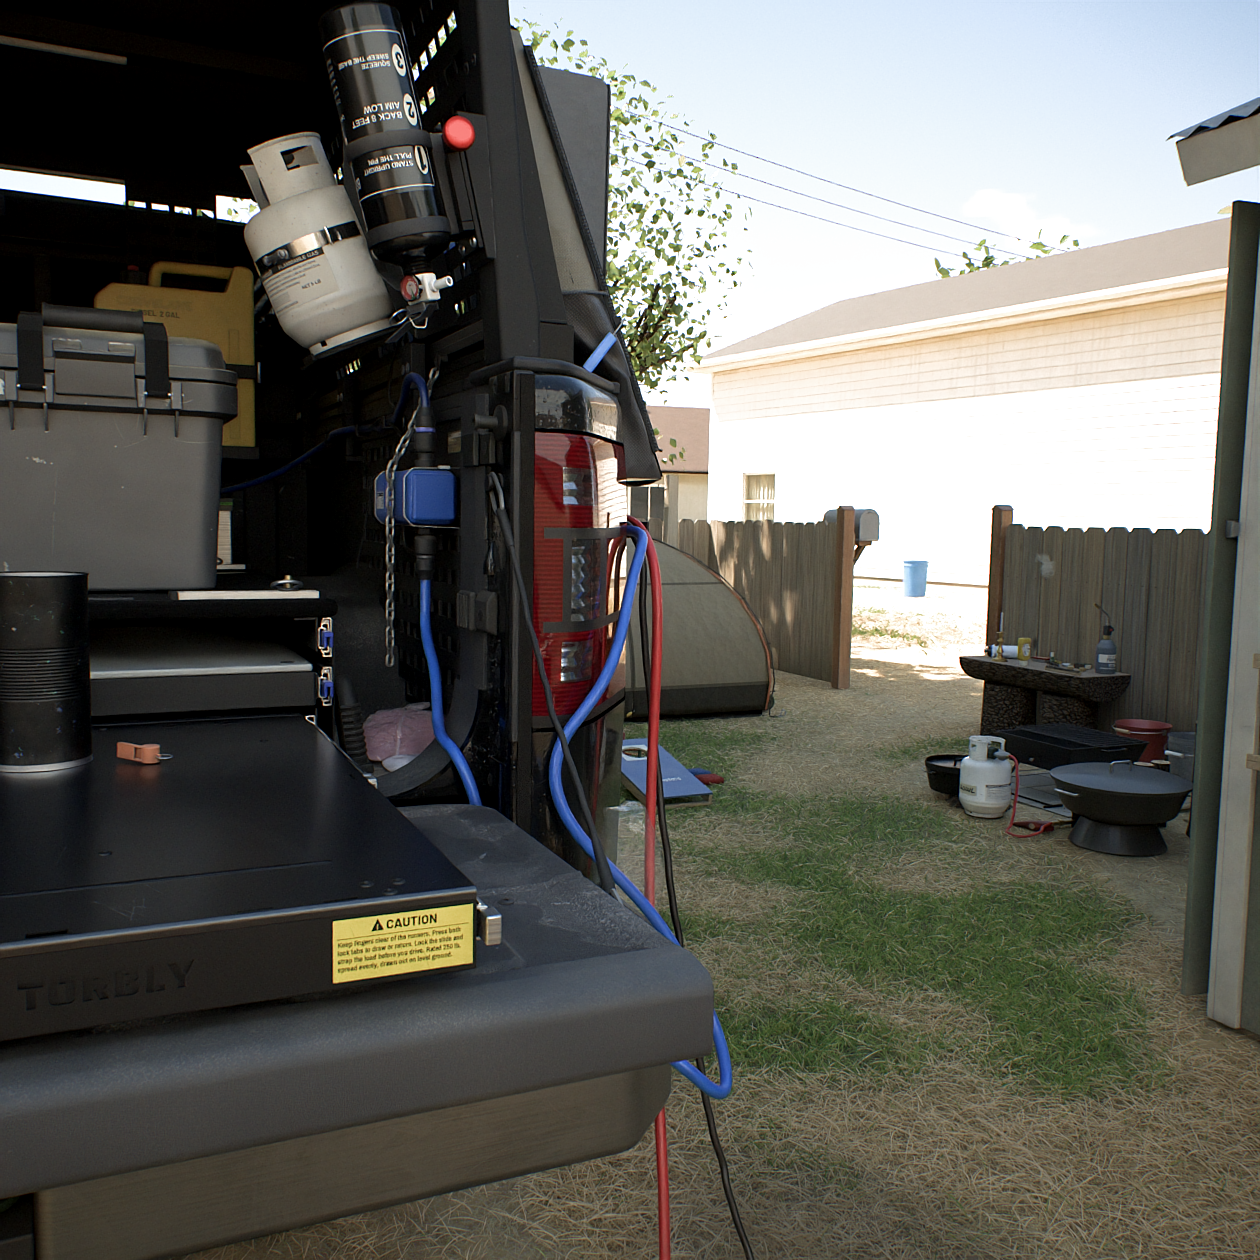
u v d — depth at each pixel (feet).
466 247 4.883
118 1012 2.479
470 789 4.744
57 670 3.931
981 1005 9.518
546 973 2.928
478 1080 2.727
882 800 16.708
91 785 3.743
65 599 3.935
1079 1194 6.966
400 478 5.447
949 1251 6.374
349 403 7.462
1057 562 21.376
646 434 5.633
